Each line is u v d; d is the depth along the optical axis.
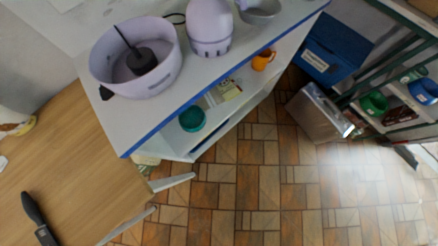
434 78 0.622
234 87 0.750
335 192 0.976
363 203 0.937
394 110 0.826
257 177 1.035
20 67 0.280
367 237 0.854
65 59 0.348
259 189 1.005
